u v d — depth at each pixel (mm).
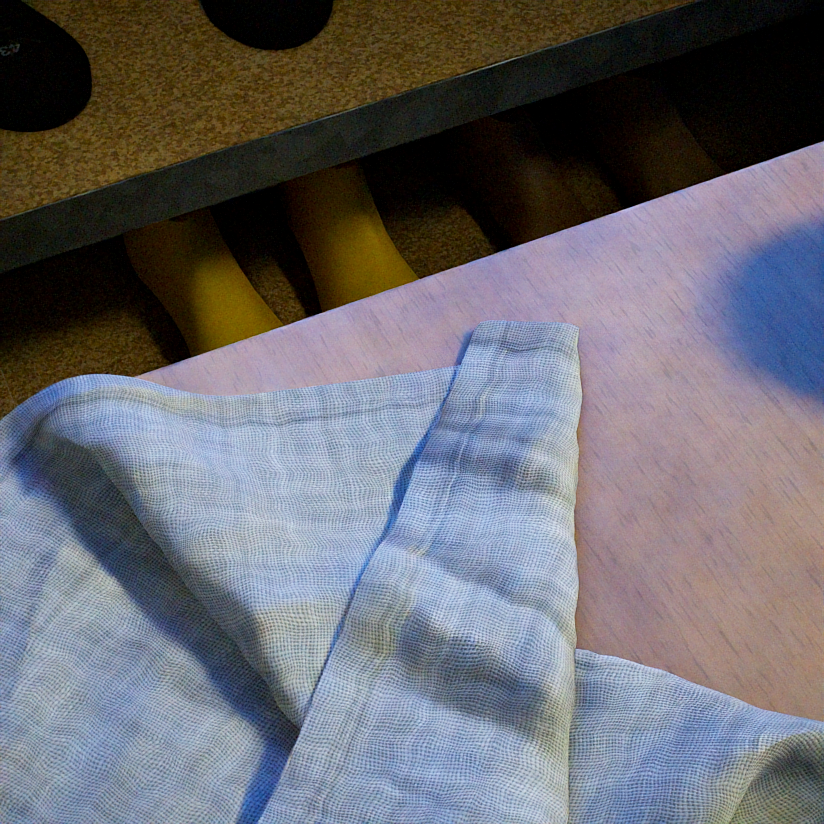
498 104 1344
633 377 502
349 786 415
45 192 1240
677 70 1817
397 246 1669
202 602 447
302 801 413
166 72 1317
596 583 460
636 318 516
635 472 481
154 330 1608
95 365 1583
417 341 511
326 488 477
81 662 445
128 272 1653
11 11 1357
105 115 1288
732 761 406
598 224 539
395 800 410
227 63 1322
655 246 533
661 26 1361
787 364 504
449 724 420
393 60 1321
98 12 1361
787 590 457
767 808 415
